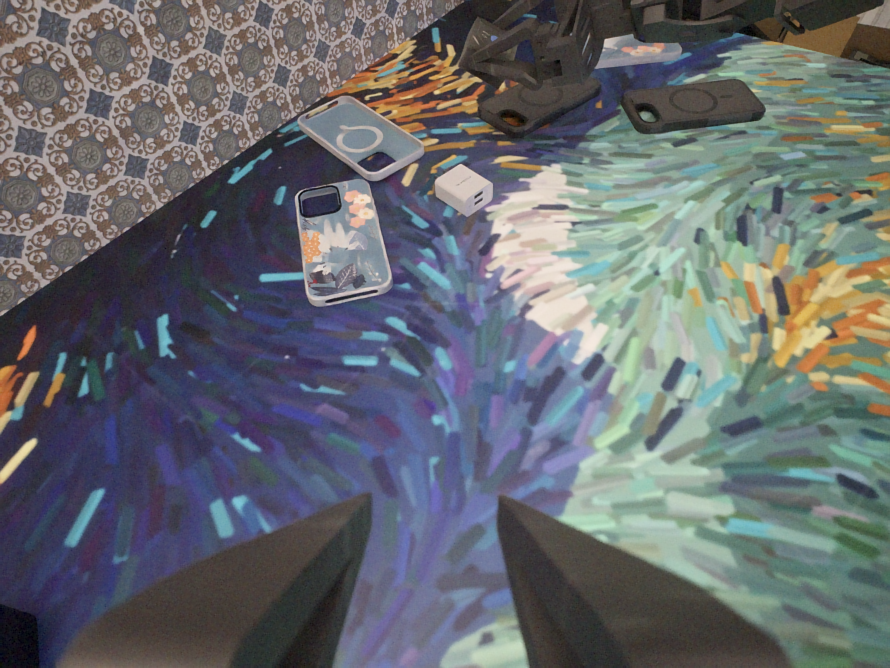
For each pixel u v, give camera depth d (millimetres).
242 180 633
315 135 658
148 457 432
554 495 397
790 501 385
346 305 513
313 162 646
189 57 563
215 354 488
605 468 407
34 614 368
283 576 85
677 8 435
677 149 624
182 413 454
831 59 717
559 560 94
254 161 653
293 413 448
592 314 492
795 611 345
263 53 629
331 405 451
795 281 502
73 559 388
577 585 84
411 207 590
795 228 541
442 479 408
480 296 511
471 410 441
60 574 383
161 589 78
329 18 680
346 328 497
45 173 505
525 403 442
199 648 65
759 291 497
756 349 461
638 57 727
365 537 134
